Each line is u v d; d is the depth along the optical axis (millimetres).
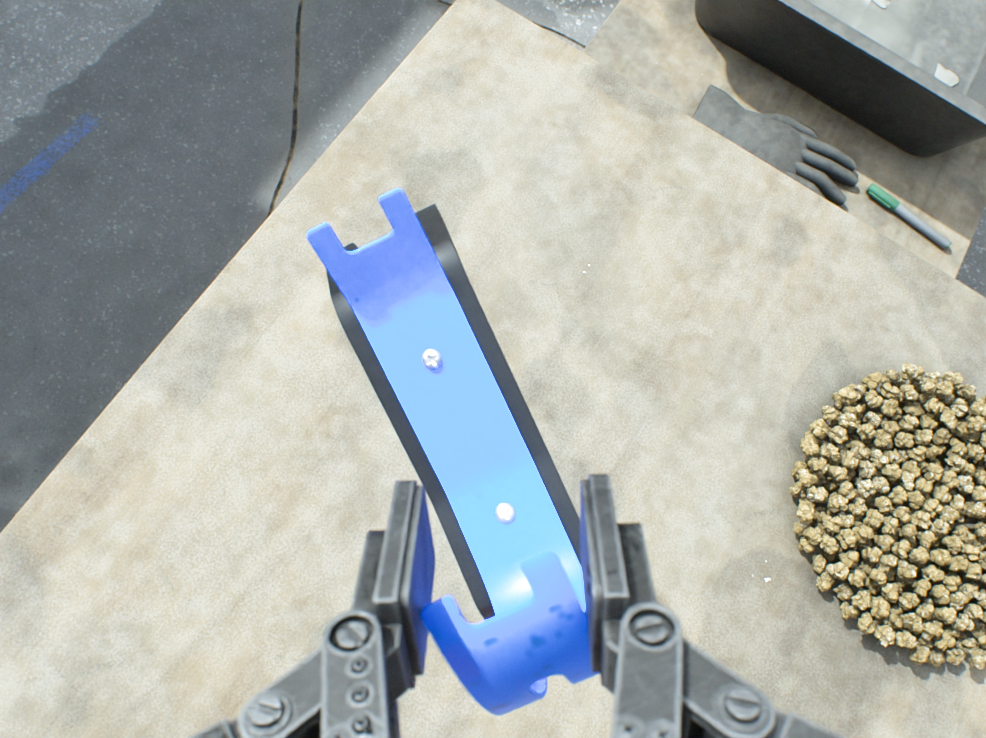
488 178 604
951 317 620
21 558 475
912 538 530
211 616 479
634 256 599
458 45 640
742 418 568
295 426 523
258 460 513
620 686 141
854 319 607
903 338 608
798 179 1030
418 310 271
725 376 577
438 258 272
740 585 529
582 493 182
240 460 512
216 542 494
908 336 609
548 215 600
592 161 621
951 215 1079
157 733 455
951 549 532
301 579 493
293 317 547
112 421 509
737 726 138
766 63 1103
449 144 609
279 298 550
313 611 488
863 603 508
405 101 616
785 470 560
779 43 1052
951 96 943
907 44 1164
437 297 270
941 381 600
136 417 511
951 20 1194
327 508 509
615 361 569
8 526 480
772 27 1032
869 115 1075
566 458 541
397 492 186
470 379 277
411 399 278
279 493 508
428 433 281
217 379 526
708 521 540
